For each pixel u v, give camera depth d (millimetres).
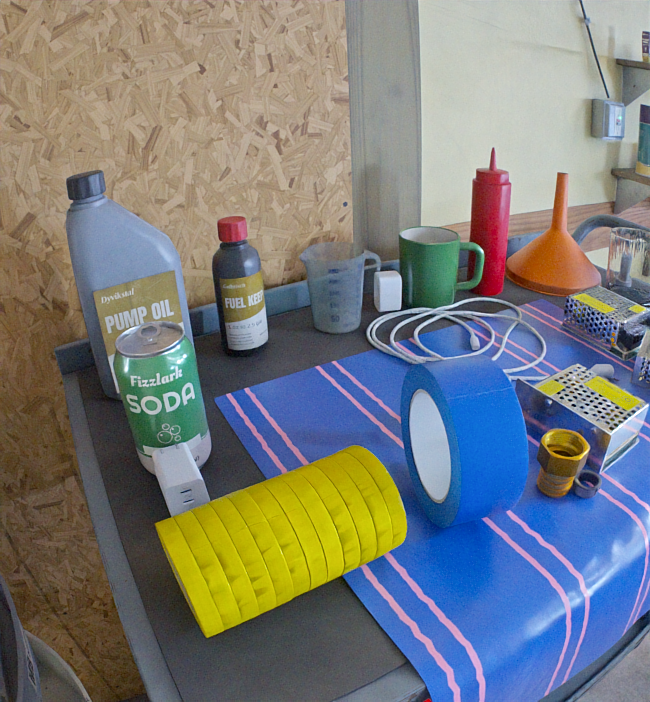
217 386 565
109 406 538
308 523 302
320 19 611
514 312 690
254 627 313
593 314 601
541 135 1089
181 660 289
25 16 440
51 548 756
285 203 714
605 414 415
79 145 548
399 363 588
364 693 271
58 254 592
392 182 793
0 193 523
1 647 444
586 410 422
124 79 537
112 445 481
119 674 960
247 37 582
